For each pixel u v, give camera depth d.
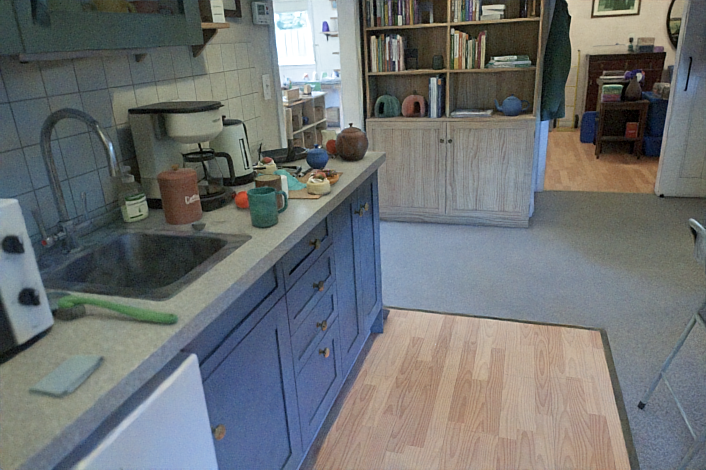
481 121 3.668
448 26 3.558
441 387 2.188
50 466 0.690
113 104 1.539
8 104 1.226
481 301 2.865
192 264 1.419
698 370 2.206
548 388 2.147
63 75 1.367
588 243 3.548
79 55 1.106
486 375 2.249
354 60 3.728
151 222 1.526
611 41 7.158
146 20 1.222
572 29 7.247
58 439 0.699
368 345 2.514
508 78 3.787
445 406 2.076
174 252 1.426
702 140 4.163
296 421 1.599
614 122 5.823
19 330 0.881
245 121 2.275
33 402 0.763
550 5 4.173
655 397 2.062
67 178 1.399
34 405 0.757
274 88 2.534
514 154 3.685
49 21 0.976
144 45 1.221
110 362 0.851
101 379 0.808
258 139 2.397
